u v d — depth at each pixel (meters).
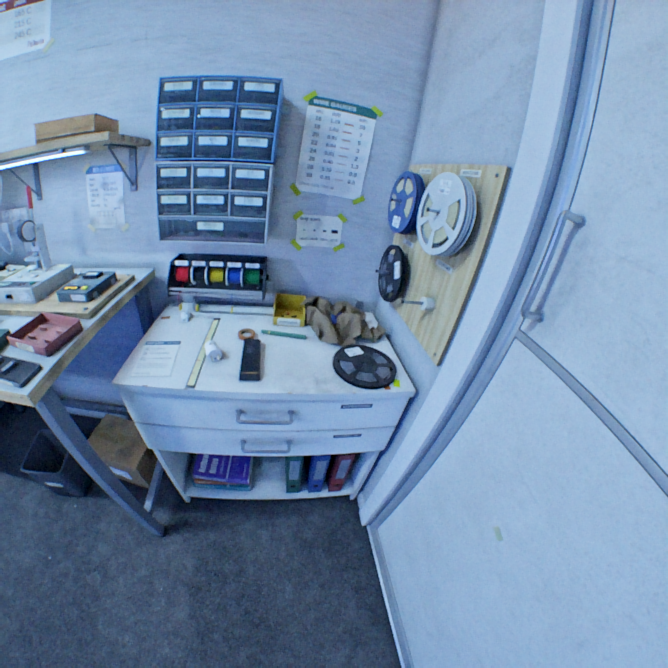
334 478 0.916
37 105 0.389
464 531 0.442
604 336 0.240
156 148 0.488
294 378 0.626
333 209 0.792
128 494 0.575
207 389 0.544
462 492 0.478
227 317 0.815
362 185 0.761
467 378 0.490
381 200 0.796
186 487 0.876
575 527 0.224
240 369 0.597
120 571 0.565
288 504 0.985
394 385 0.655
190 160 0.563
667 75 0.099
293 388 0.596
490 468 0.416
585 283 0.269
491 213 0.408
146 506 0.700
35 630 0.272
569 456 0.267
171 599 0.550
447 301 0.549
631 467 0.177
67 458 0.678
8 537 0.448
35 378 0.297
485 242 0.432
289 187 0.734
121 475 0.836
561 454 0.280
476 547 0.396
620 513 0.172
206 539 0.780
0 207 0.501
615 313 0.226
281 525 0.899
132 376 0.521
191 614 0.528
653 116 0.132
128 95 0.479
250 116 0.495
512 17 0.252
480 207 0.435
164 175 0.527
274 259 0.850
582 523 0.216
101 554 0.586
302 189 0.743
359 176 0.744
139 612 0.473
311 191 0.750
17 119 0.383
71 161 0.526
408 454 0.658
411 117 0.658
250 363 0.620
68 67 0.365
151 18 0.366
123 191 0.629
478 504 0.424
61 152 0.387
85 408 0.971
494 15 0.287
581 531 0.213
